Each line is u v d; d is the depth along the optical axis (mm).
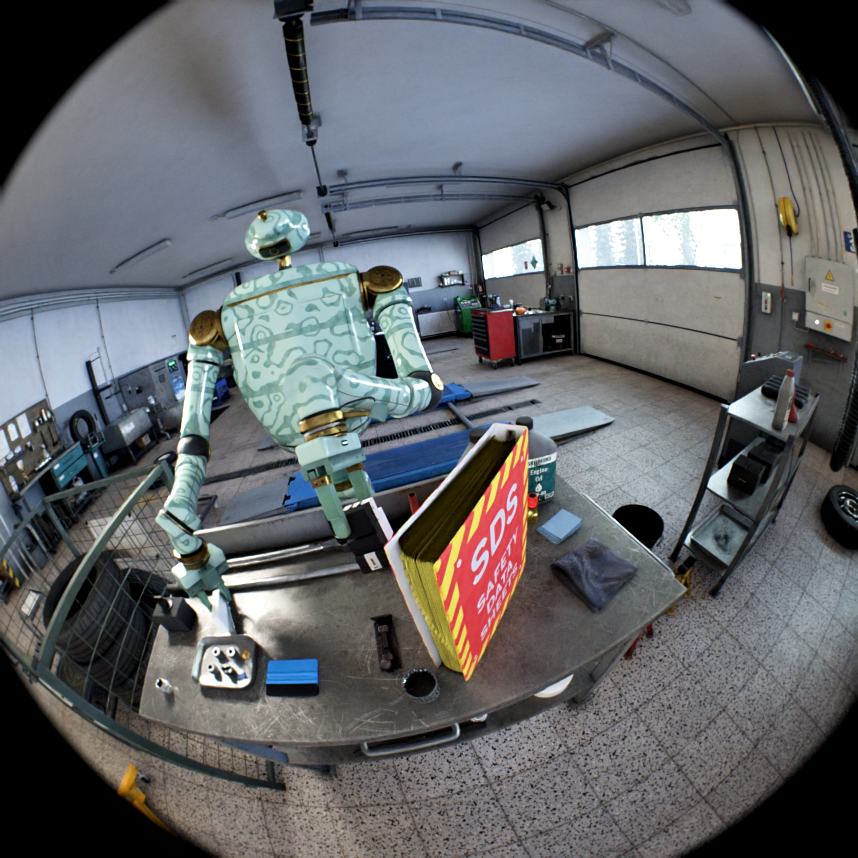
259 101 1185
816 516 949
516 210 5737
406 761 603
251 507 2092
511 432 437
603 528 590
